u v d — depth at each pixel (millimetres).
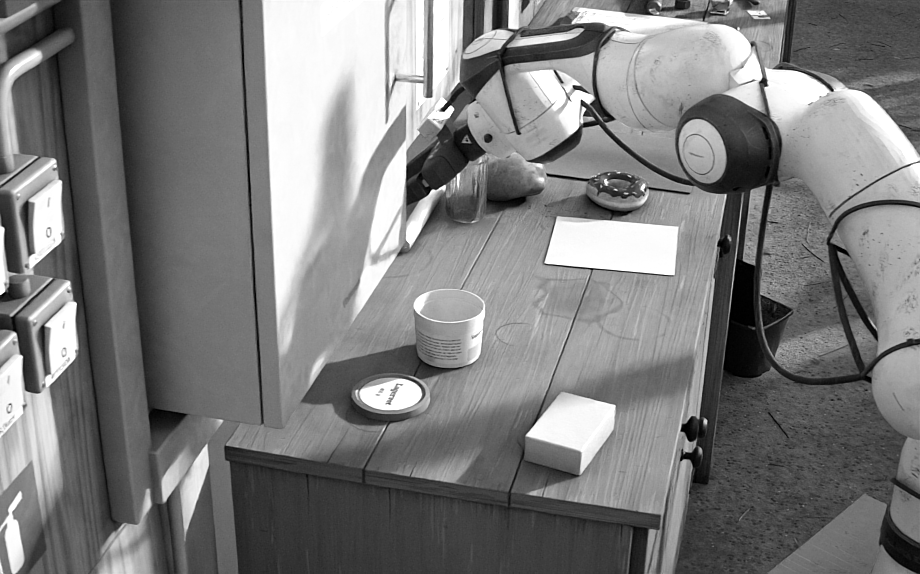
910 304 1302
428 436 1670
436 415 1711
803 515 2980
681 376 1799
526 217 2227
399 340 1872
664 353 1851
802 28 6161
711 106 1421
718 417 3326
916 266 1313
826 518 2970
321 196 1399
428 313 1854
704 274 2058
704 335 2517
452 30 2542
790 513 2987
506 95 1739
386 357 1832
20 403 1090
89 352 1300
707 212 2255
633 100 1570
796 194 4514
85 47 1159
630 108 1582
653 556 1735
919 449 1385
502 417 1709
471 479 1593
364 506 1647
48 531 1258
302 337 1396
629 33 1618
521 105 1751
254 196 1262
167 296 1334
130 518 1377
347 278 1522
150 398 1394
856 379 1341
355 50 1447
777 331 3454
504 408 1727
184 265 1314
